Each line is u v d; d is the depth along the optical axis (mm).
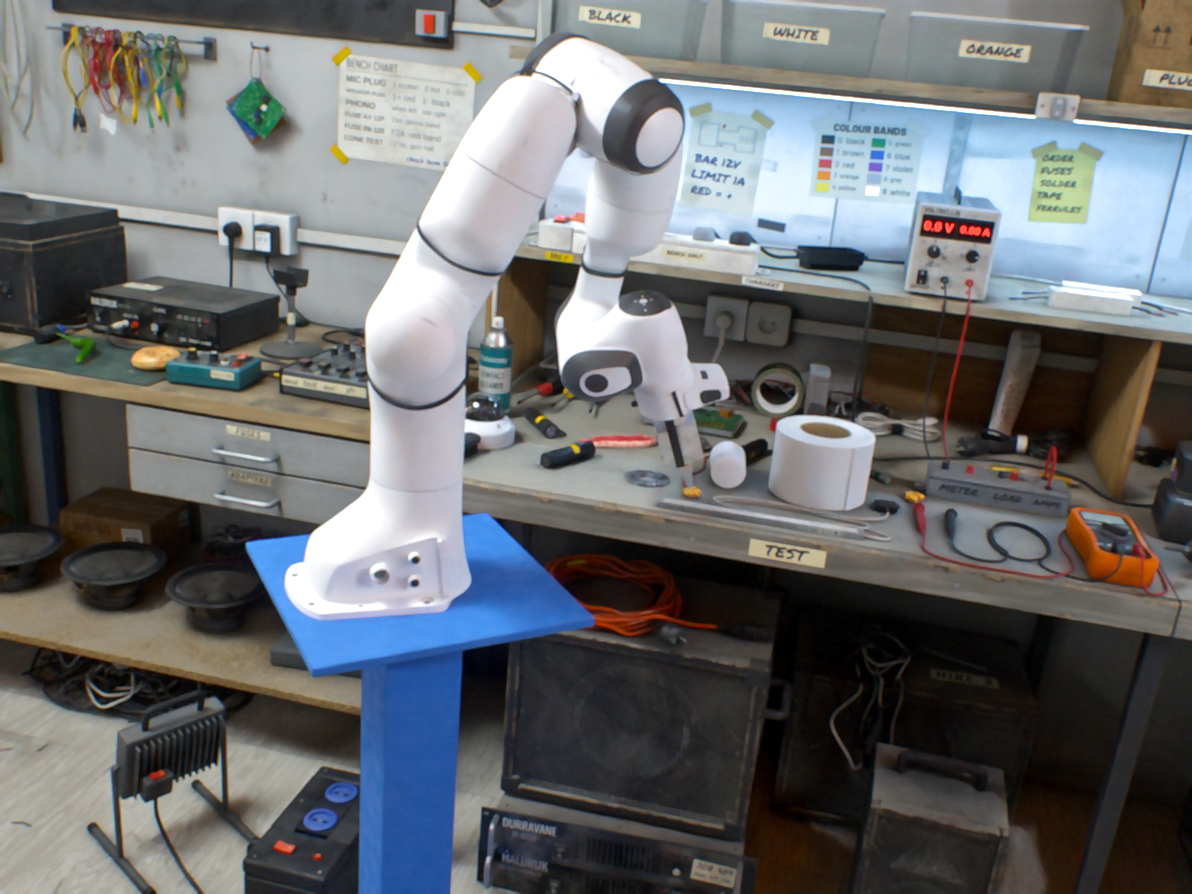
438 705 1418
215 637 2342
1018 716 2086
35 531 2526
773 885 2070
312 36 2316
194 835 2056
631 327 1478
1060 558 1615
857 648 2127
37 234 2173
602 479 1750
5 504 2809
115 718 2375
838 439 1706
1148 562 1523
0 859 1953
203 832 2065
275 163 2421
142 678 2351
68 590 2475
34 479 2834
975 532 1681
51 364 2045
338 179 2400
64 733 2310
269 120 2338
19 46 2471
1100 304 1850
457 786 2262
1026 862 2198
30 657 2567
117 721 2365
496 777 2301
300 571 1365
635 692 1837
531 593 1385
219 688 2517
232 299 2309
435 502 1311
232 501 1966
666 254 1914
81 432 2756
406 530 1304
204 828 2076
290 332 2258
